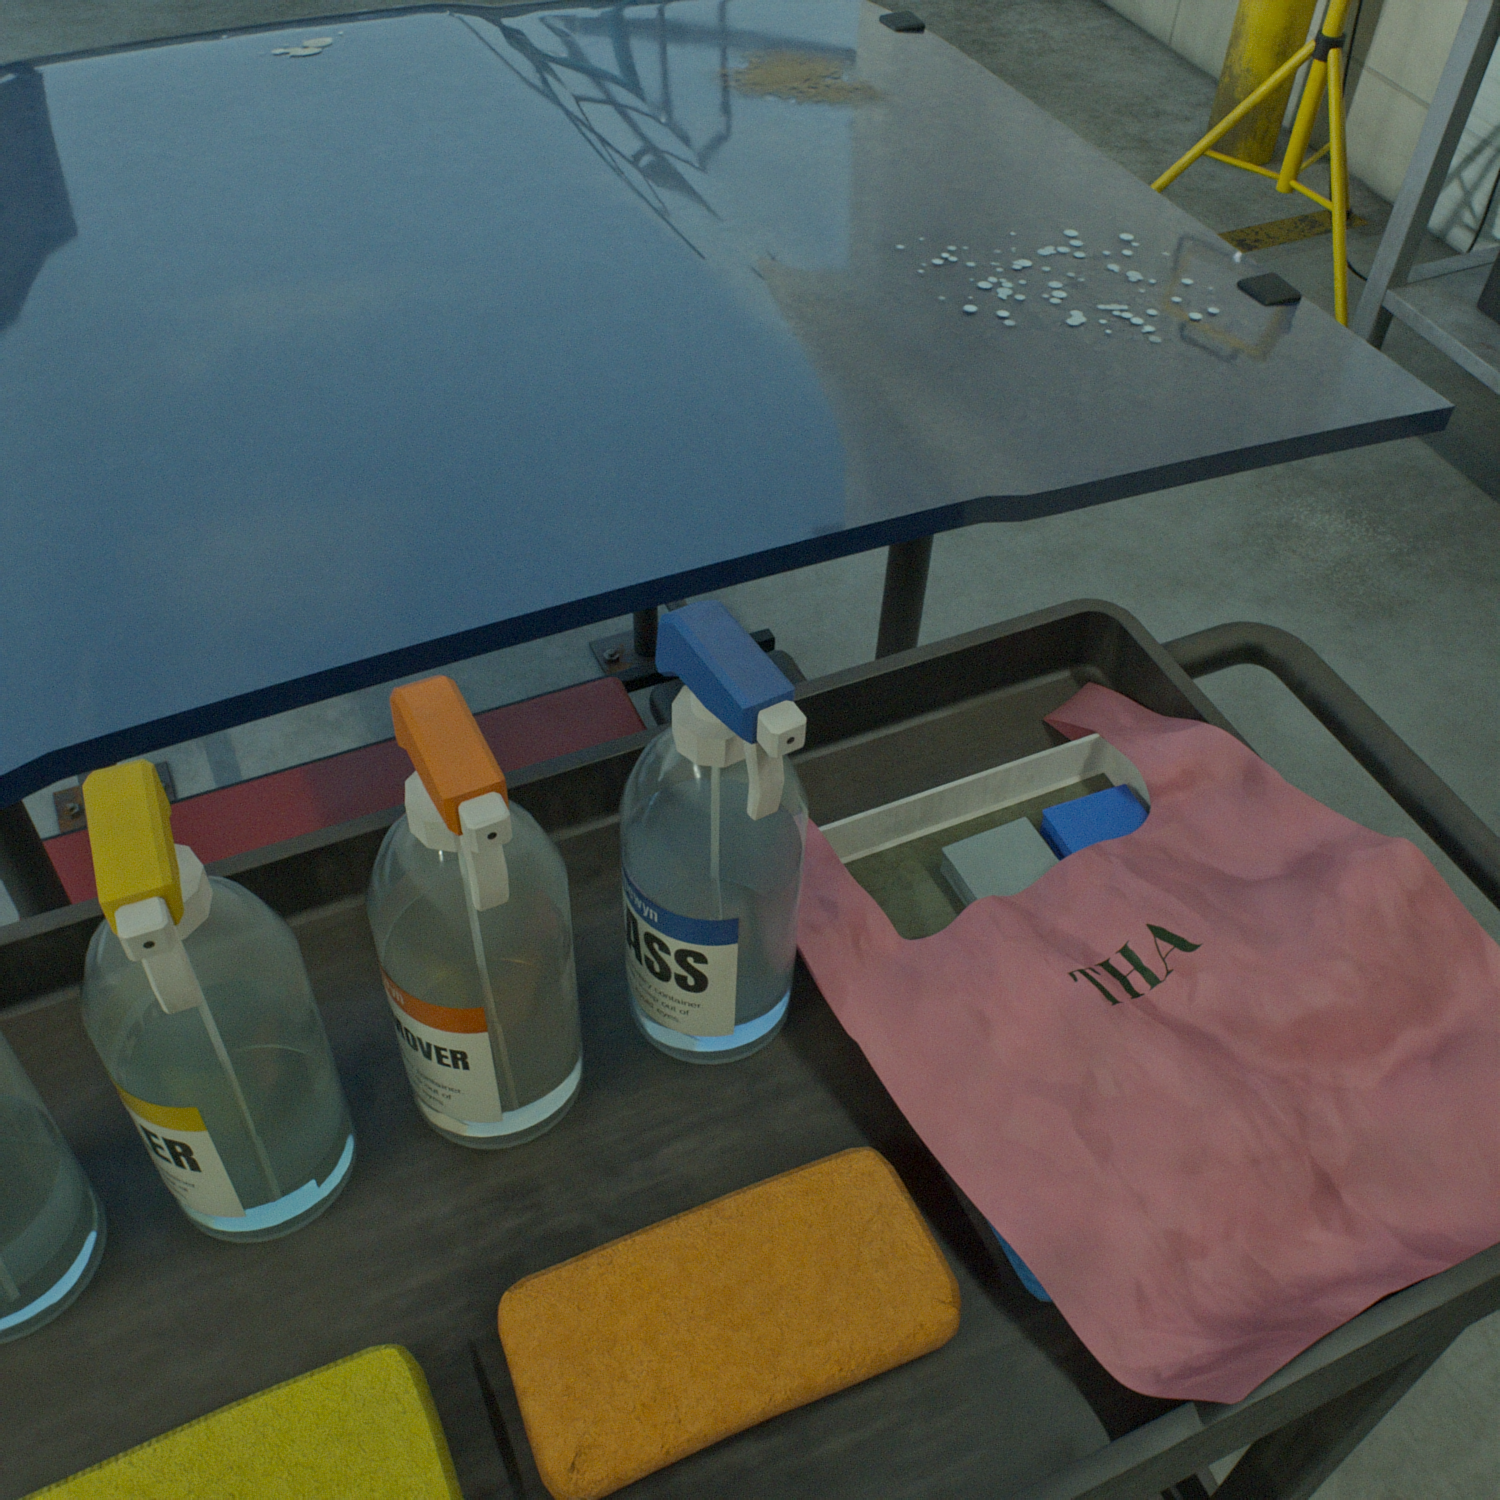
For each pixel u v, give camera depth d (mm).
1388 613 2261
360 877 833
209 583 888
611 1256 678
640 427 1010
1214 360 1145
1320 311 1226
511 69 1437
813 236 1243
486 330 1093
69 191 1237
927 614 2217
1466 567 2342
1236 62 3093
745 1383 645
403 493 951
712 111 1417
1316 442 1088
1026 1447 659
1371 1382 856
